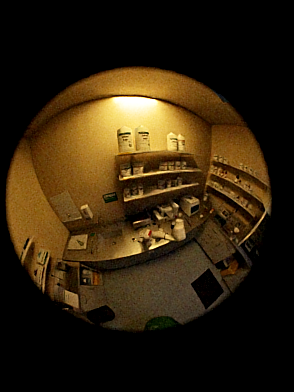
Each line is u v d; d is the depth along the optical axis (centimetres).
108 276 107.6
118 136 54.7
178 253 140.0
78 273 52.3
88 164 74.7
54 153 48.7
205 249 113.9
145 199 124.4
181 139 65.7
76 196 88.5
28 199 31.9
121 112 51.2
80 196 90.6
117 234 127.3
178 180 100.9
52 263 39.6
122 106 46.2
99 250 94.0
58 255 59.3
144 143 61.0
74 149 58.9
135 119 60.2
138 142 61.4
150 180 109.3
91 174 82.0
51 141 37.9
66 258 65.8
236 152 48.4
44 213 60.5
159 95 36.1
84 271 73.8
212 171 113.9
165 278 98.1
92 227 123.4
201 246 127.7
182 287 70.9
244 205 50.6
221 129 52.9
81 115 38.0
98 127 55.2
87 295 35.8
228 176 86.6
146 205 130.9
